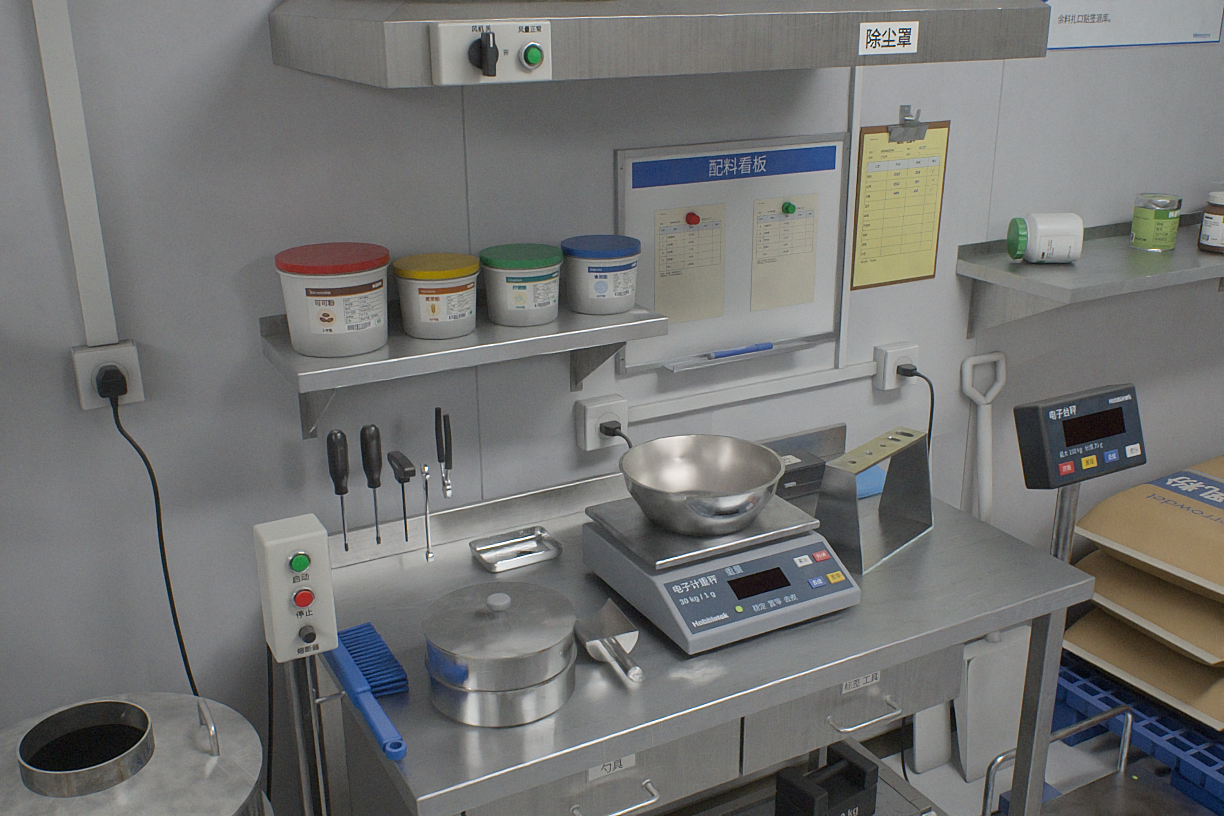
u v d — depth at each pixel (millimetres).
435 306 1796
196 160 1729
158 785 1477
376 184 1866
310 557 1497
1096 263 2457
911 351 2459
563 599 1654
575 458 2192
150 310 1759
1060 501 2333
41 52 1574
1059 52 2472
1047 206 2586
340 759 2039
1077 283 2297
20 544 1767
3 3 1559
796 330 2340
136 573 1864
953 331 2560
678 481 1991
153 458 1824
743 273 2239
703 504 1773
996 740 2733
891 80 2286
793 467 2220
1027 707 2033
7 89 1589
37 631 1817
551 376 2117
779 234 2252
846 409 2478
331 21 1452
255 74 1733
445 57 1299
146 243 1729
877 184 2332
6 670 1811
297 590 1502
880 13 1594
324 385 1690
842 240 2325
